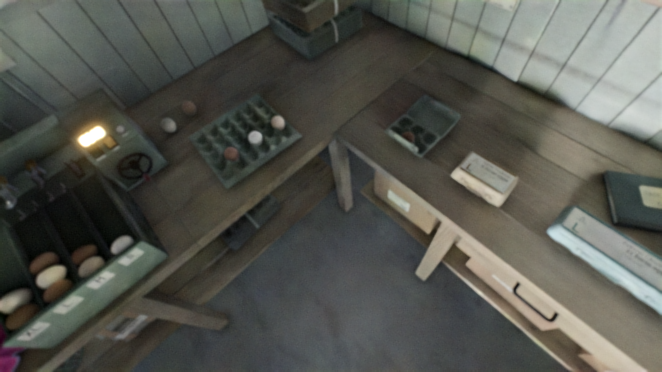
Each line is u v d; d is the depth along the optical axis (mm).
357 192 1839
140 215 916
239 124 1099
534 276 760
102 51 1068
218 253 1455
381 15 1411
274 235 1479
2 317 700
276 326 1482
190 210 948
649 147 926
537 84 1072
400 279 1549
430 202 892
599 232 734
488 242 815
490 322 1412
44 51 961
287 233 1736
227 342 1463
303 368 1379
